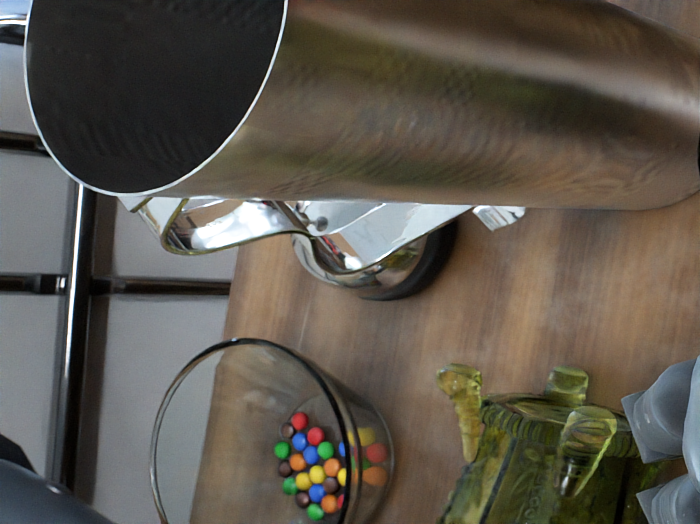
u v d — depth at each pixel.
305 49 0.350
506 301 0.608
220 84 0.469
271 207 0.484
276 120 0.356
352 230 0.533
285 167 0.378
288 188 0.395
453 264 0.631
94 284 1.168
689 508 0.225
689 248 0.551
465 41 0.400
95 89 0.433
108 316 1.193
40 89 0.418
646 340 0.559
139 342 1.217
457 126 0.410
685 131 0.508
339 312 0.675
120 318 1.203
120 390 1.202
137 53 0.446
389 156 0.400
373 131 0.385
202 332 1.270
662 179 0.520
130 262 1.211
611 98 0.465
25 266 1.134
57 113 0.418
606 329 0.573
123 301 1.205
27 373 1.134
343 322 0.673
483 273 0.619
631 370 0.563
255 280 0.718
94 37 0.435
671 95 0.496
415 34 0.382
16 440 1.125
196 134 0.452
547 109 0.438
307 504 0.661
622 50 0.473
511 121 0.427
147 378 1.223
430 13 0.388
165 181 0.416
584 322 0.580
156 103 0.448
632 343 0.564
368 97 0.375
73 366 1.128
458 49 0.397
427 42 0.386
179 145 0.443
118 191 0.387
